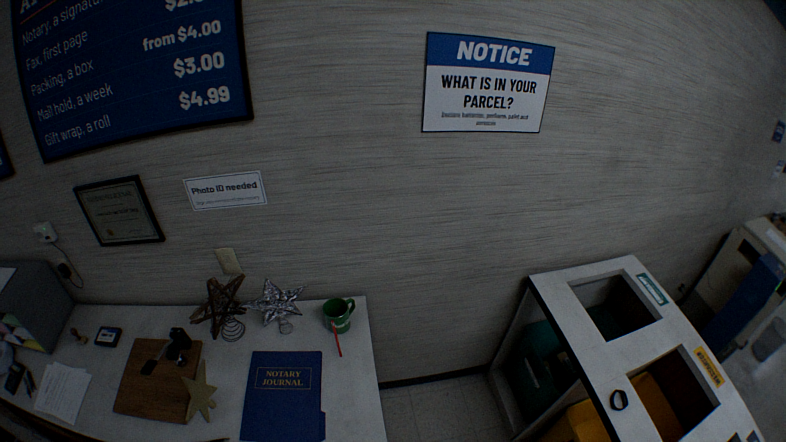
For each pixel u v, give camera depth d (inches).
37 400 18.49
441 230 39.99
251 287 39.94
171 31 19.97
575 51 28.53
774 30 26.30
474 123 31.89
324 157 31.28
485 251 43.90
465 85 29.24
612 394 29.60
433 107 30.11
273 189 32.20
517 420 55.22
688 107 35.13
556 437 42.43
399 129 31.04
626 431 25.74
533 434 51.94
